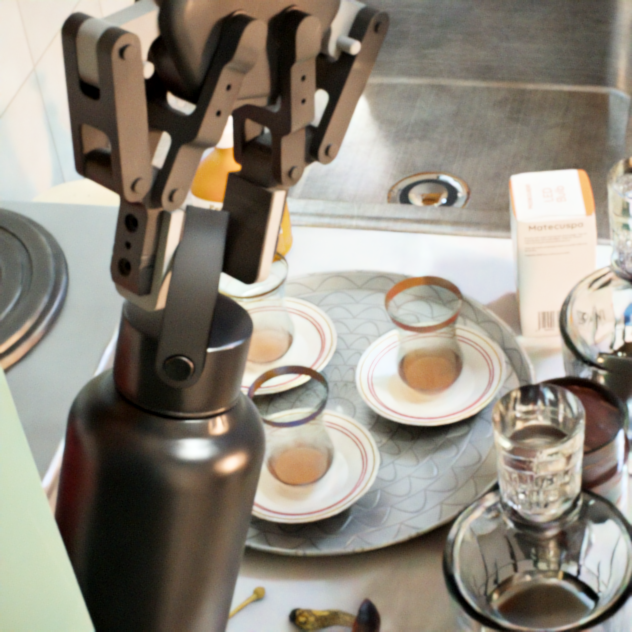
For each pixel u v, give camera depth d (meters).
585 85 1.795
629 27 1.725
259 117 0.554
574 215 1.170
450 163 1.718
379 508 1.130
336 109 0.568
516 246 1.189
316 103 1.777
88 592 0.585
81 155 0.509
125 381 0.560
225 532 0.579
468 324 1.265
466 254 1.333
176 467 0.555
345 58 0.567
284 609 1.073
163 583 0.577
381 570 1.089
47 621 0.245
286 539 1.118
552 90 1.802
